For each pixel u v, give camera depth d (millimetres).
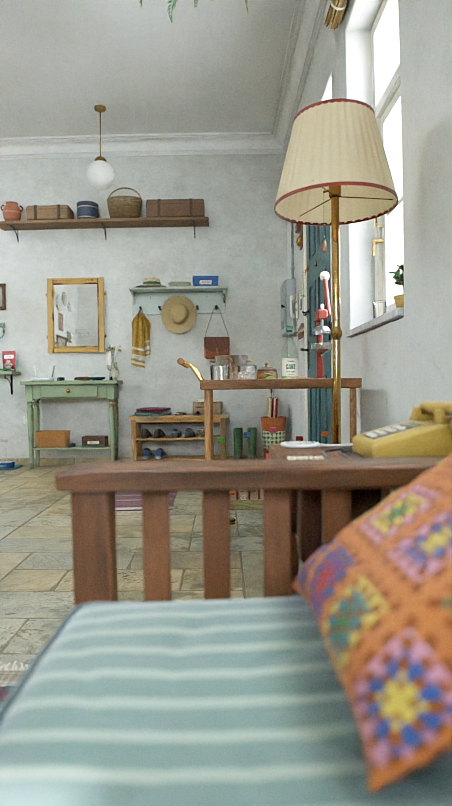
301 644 614
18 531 2760
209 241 5126
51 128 4779
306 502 996
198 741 454
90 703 511
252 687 534
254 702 510
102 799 385
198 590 1935
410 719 376
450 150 1447
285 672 557
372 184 1484
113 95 4254
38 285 5142
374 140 1534
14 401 5186
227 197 5110
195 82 4091
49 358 5170
